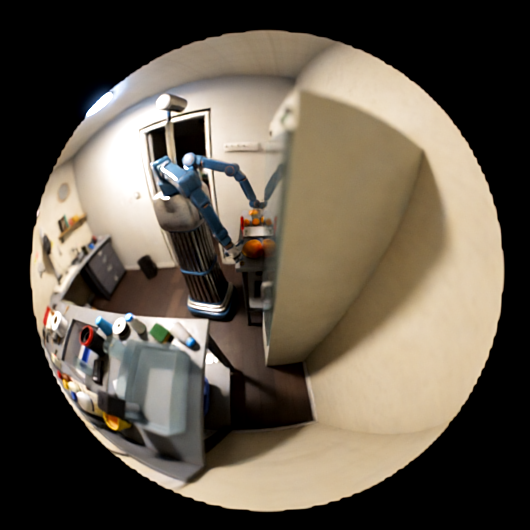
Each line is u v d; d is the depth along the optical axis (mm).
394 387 287
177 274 2052
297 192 262
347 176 241
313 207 286
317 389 887
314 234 332
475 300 93
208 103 832
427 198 211
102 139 600
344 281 467
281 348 867
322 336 812
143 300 1641
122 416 158
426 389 166
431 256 229
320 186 256
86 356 408
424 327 239
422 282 260
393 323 356
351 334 584
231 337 1423
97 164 802
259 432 724
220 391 869
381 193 263
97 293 1504
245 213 1618
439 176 151
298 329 684
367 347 467
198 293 1352
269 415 893
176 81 473
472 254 105
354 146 197
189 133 3083
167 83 441
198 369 450
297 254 368
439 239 200
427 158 164
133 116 630
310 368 1062
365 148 197
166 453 174
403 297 326
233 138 1148
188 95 705
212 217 649
